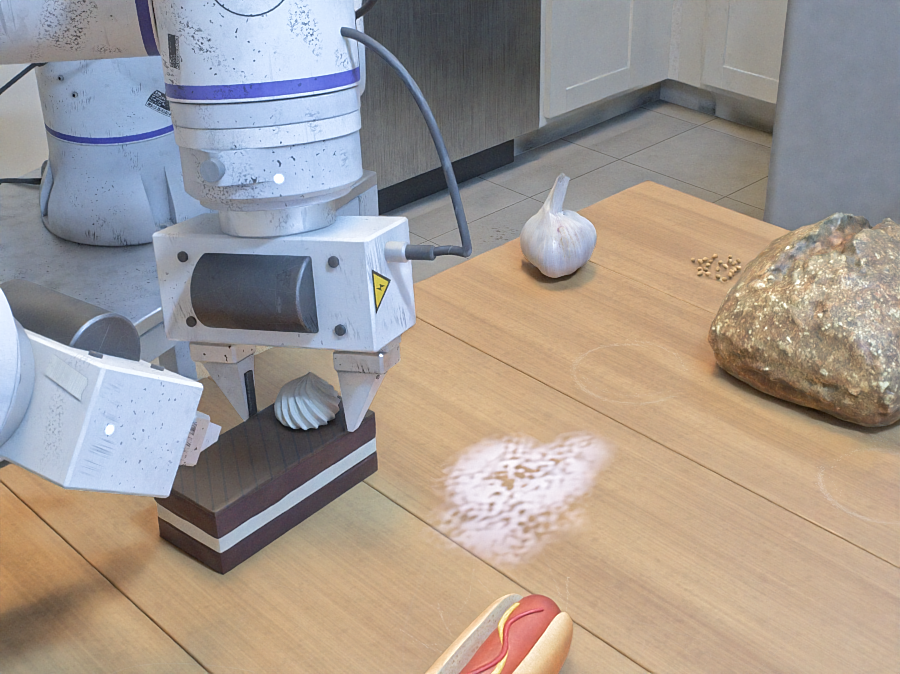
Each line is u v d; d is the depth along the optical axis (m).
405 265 0.698
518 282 0.959
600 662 0.623
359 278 0.662
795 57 2.262
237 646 0.637
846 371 0.767
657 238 1.018
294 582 0.677
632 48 3.103
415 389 0.836
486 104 2.824
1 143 2.091
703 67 3.182
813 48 2.244
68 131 1.345
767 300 0.801
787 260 0.820
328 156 0.657
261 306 0.668
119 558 0.697
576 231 0.942
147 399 0.542
